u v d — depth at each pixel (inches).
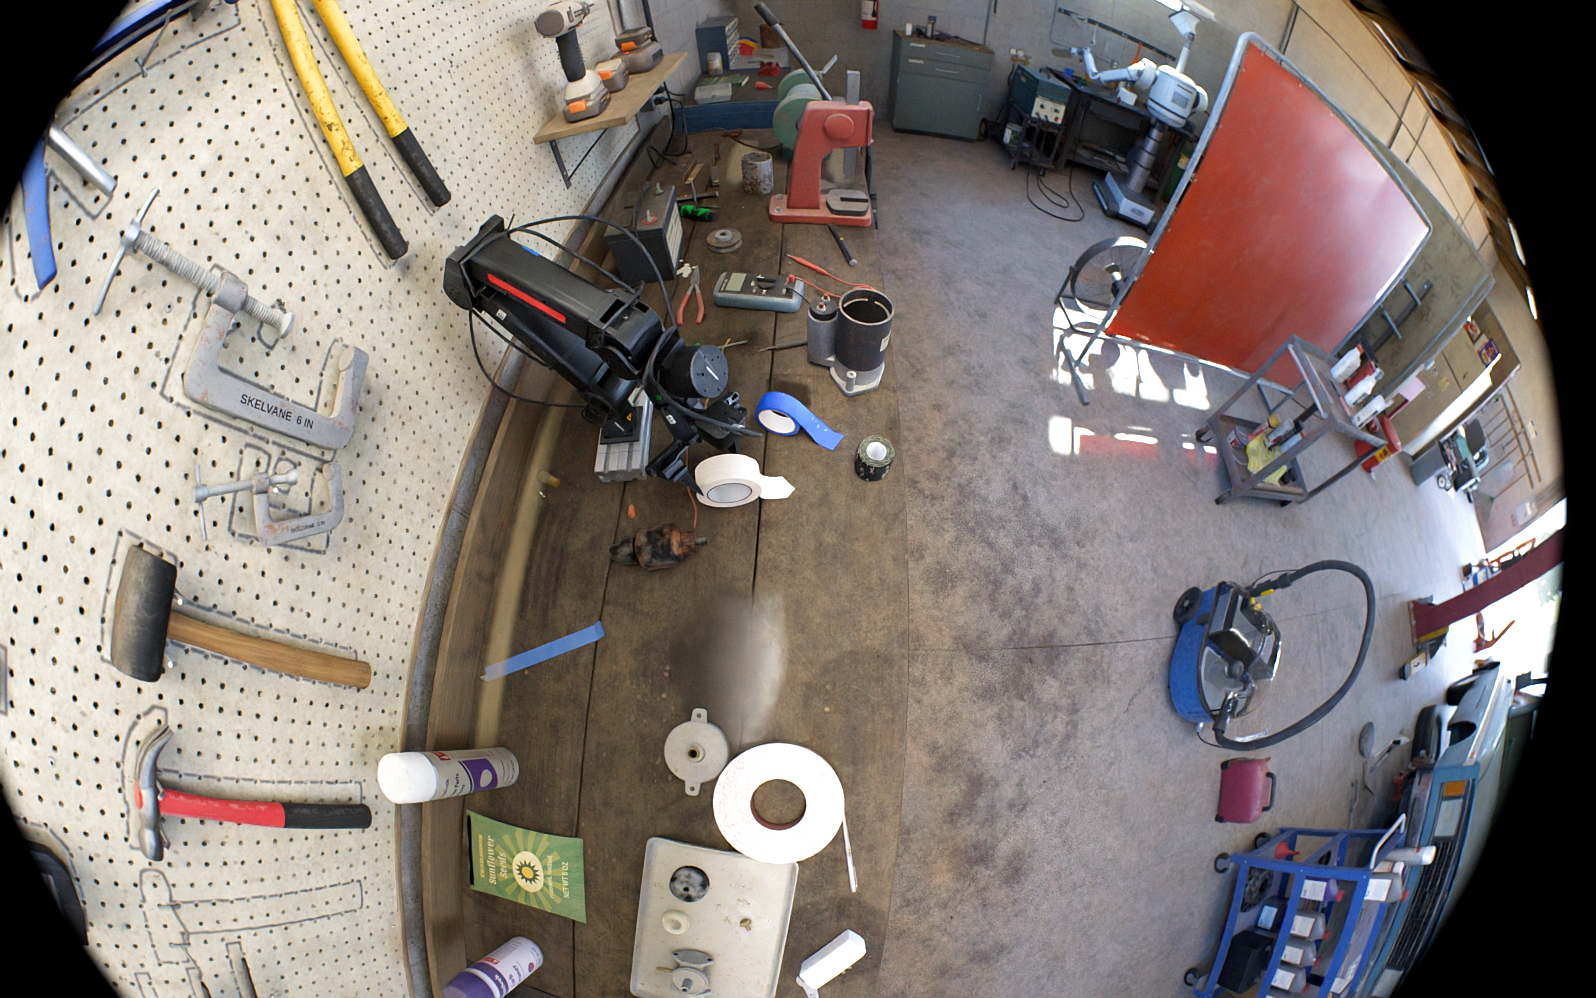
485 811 22.06
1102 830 43.61
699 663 25.46
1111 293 72.65
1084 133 106.85
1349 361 31.23
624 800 22.44
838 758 22.82
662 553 25.91
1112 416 69.89
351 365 14.76
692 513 29.25
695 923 19.02
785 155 46.81
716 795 21.11
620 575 27.93
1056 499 64.55
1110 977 31.14
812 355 31.88
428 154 16.93
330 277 13.42
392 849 15.74
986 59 84.80
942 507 65.60
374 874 13.75
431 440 22.50
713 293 35.54
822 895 19.54
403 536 20.57
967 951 39.14
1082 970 33.36
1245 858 28.65
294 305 11.85
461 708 23.71
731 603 26.75
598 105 24.81
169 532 7.04
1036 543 62.09
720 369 20.69
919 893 44.24
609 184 42.14
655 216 33.67
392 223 15.16
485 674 25.77
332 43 7.12
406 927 14.87
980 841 46.28
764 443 30.96
